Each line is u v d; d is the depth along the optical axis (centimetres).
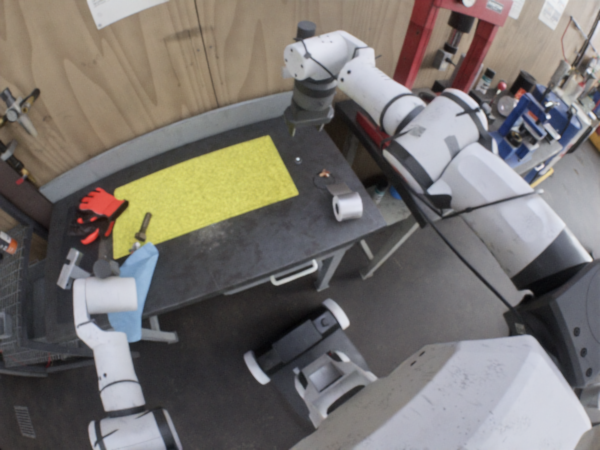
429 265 157.0
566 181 215.5
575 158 249.7
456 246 164.5
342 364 56.9
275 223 68.6
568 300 11.5
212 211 69.4
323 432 18.0
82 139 61.8
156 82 61.7
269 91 84.0
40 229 72.1
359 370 49.4
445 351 16.2
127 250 61.9
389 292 147.7
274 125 89.1
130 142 71.2
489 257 160.1
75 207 63.5
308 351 114.8
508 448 6.7
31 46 27.8
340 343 117.1
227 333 132.3
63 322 48.5
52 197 67.0
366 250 141.0
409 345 130.6
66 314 49.9
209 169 77.2
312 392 50.7
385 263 157.4
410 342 131.5
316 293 146.8
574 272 14.0
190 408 107.3
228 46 62.7
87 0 29.7
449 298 145.0
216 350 126.7
